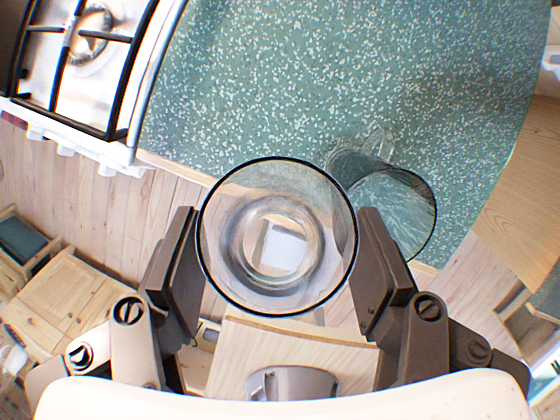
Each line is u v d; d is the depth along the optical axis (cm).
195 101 27.0
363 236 8.8
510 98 24.3
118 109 24.4
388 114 26.9
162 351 6.5
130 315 5.8
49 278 113.6
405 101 26.2
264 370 53.1
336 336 51.8
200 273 9.4
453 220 31.9
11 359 70.2
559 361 137.4
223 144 28.9
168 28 23.0
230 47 24.5
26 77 24.6
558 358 141.1
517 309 154.1
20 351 79.1
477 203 30.7
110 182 127.9
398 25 22.5
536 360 99.4
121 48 24.9
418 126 27.2
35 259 115.8
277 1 22.2
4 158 120.4
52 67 24.8
